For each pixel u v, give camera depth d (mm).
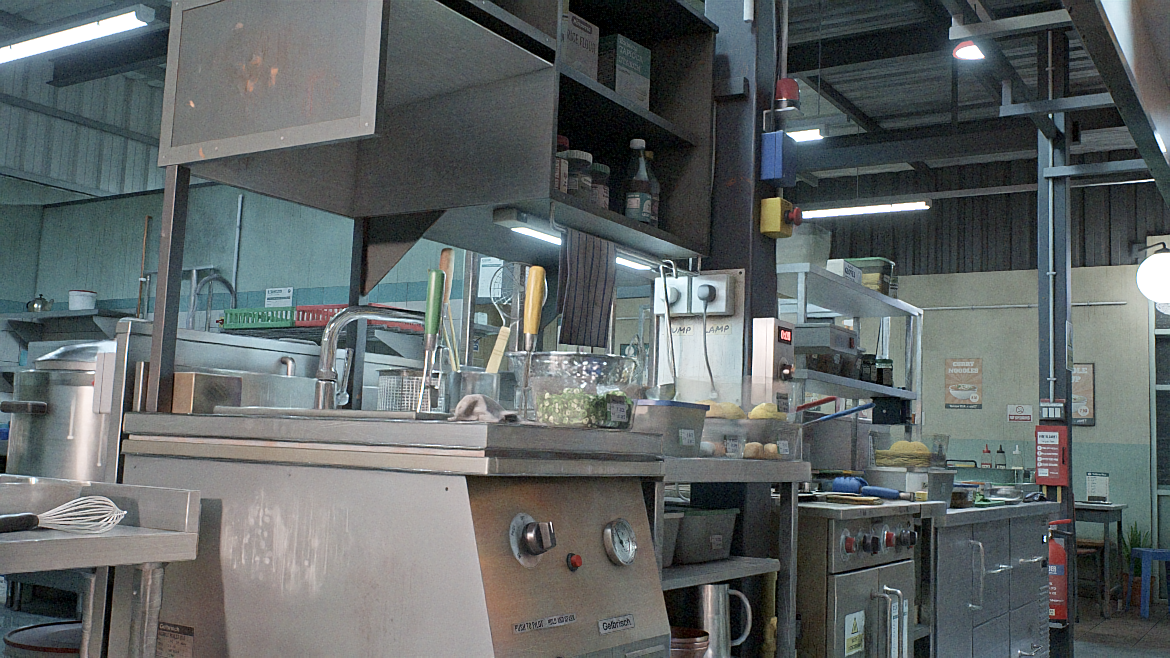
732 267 2519
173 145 1861
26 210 7505
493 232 2333
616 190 2655
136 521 1686
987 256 9502
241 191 6540
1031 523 4394
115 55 7328
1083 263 9102
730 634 2299
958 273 9565
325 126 1670
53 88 7759
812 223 10396
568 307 2048
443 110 2145
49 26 4955
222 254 6564
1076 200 9172
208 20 1852
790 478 2248
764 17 2589
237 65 1798
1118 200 8995
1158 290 8328
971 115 8314
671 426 1900
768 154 2535
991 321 9373
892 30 6507
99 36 7405
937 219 9781
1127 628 7135
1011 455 9163
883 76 7579
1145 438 8654
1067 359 5759
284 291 6241
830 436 4529
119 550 1531
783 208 2525
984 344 9381
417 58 1969
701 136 2549
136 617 1596
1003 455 9197
